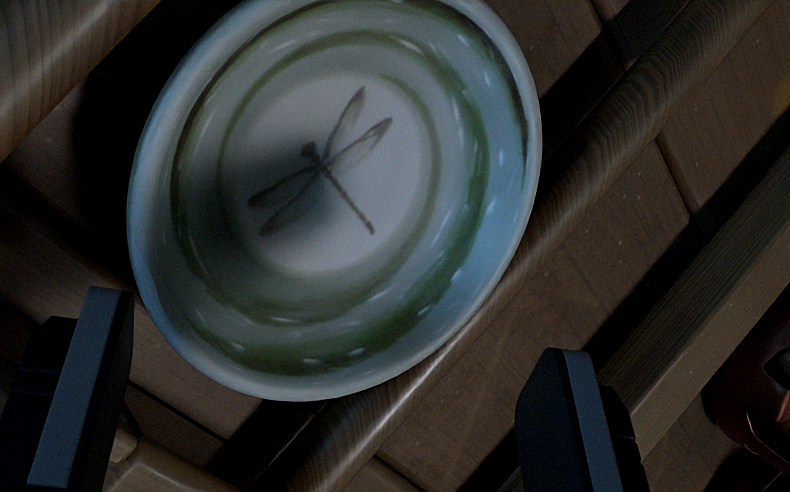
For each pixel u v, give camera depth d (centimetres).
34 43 12.6
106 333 12.4
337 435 20.3
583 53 22.9
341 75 17.7
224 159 17.0
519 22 21.1
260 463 22.2
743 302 28.2
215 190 17.1
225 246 17.7
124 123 16.4
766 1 22.5
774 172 29.2
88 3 12.8
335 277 19.6
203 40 14.5
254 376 17.7
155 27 16.0
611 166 21.5
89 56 13.3
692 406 34.9
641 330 28.3
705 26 22.0
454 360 21.1
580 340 28.2
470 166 20.1
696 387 28.7
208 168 16.8
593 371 14.2
